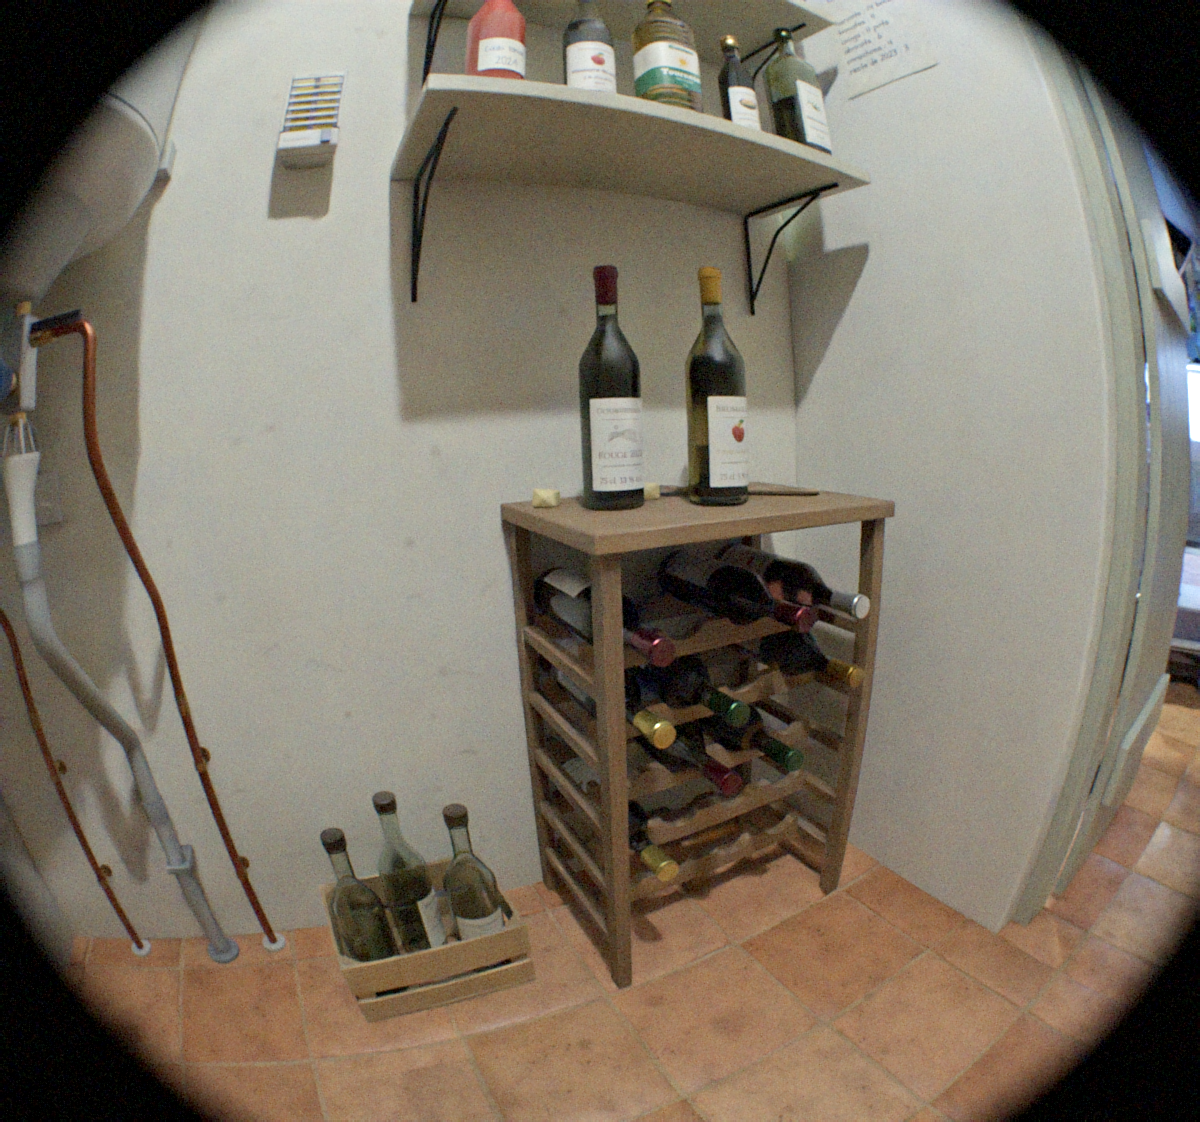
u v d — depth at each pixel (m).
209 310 0.650
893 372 0.874
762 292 1.014
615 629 0.646
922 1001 0.641
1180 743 1.069
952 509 0.816
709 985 0.759
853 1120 0.463
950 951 0.726
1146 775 1.003
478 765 0.939
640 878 0.873
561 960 0.828
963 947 0.725
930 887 0.876
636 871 1.052
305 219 0.680
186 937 0.741
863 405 0.944
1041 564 0.685
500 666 0.928
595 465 0.747
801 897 0.935
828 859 0.930
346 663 0.824
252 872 0.793
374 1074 0.563
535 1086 0.578
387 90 0.675
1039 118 0.495
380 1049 0.613
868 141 0.783
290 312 0.704
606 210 0.866
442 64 0.697
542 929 0.901
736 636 0.854
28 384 0.377
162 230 0.585
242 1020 0.599
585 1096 0.562
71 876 0.629
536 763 0.943
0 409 0.354
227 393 0.687
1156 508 0.603
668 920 0.915
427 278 0.776
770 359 1.044
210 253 0.630
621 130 0.629
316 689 0.809
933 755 0.882
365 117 0.675
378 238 0.733
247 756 0.773
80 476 0.602
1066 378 0.603
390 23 0.637
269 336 0.698
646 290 0.920
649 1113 0.531
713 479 0.754
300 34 0.579
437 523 0.850
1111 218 0.492
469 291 0.806
